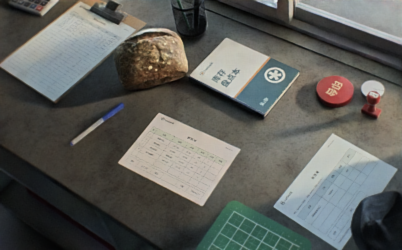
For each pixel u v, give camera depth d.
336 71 1.282
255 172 1.126
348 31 1.323
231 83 1.268
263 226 1.045
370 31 1.290
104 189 1.133
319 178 1.103
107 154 1.189
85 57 1.383
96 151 1.197
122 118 1.250
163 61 1.264
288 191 1.091
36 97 1.315
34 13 1.512
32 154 1.208
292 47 1.344
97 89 1.314
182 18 1.444
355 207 1.056
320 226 1.037
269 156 1.148
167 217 1.079
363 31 1.295
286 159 1.140
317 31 1.358
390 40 1.266
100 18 1.474
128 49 1.275
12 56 1.410
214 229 1.050
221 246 1.027
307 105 1.225
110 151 1.194
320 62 1.304
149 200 1.107
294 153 1.147
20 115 1.283
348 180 1.094
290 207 1.068
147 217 1.083
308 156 1.139
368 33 1.290
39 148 1.216
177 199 1.103
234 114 1.228
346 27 1.318
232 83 1.268
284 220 1.052
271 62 1.299
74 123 1.253
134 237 1.458
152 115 1.247
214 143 1.182
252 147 1.167
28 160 1.198
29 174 1.682
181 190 1.115
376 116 1.177
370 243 0.984
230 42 1.355
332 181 1.096
